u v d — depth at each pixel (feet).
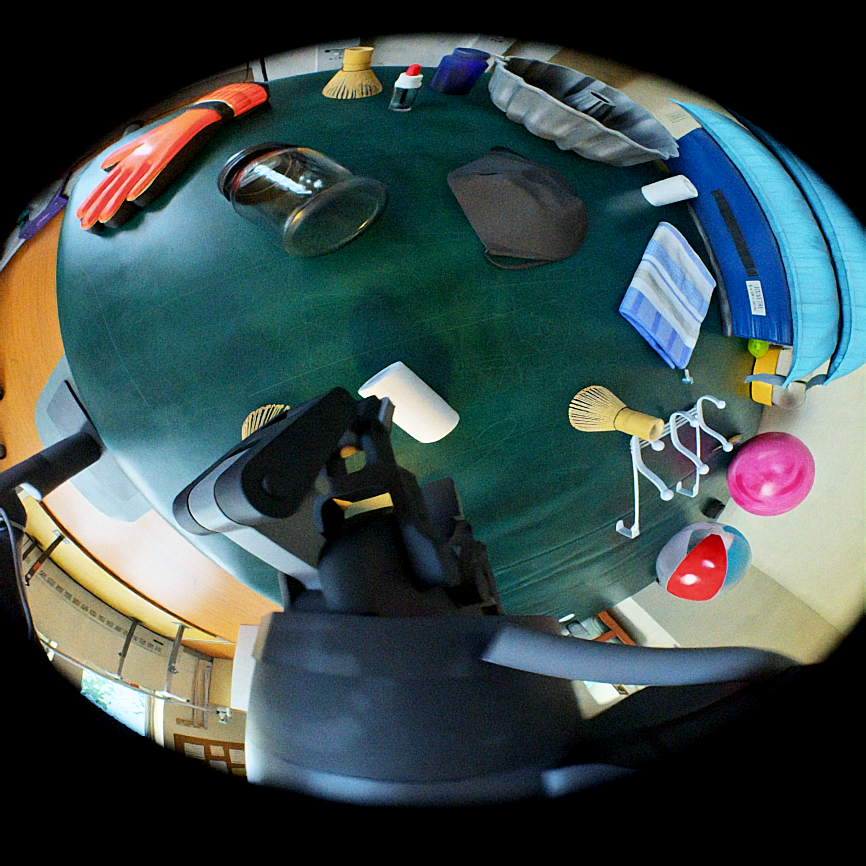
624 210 0.674
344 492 0.252
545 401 0.931
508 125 0.422
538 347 0.845
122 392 0.546
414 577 0.186
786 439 1.152
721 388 1.268
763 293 0.639
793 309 0.475
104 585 2.177
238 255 0.513
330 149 0.403
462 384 0.832
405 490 0.233
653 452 1.250
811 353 0.477
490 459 0.973
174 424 0.643
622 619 3.222
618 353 0.935
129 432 0.596
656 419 0.693
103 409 0.534
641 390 1.037
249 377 0.667
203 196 0.369
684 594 1.455
